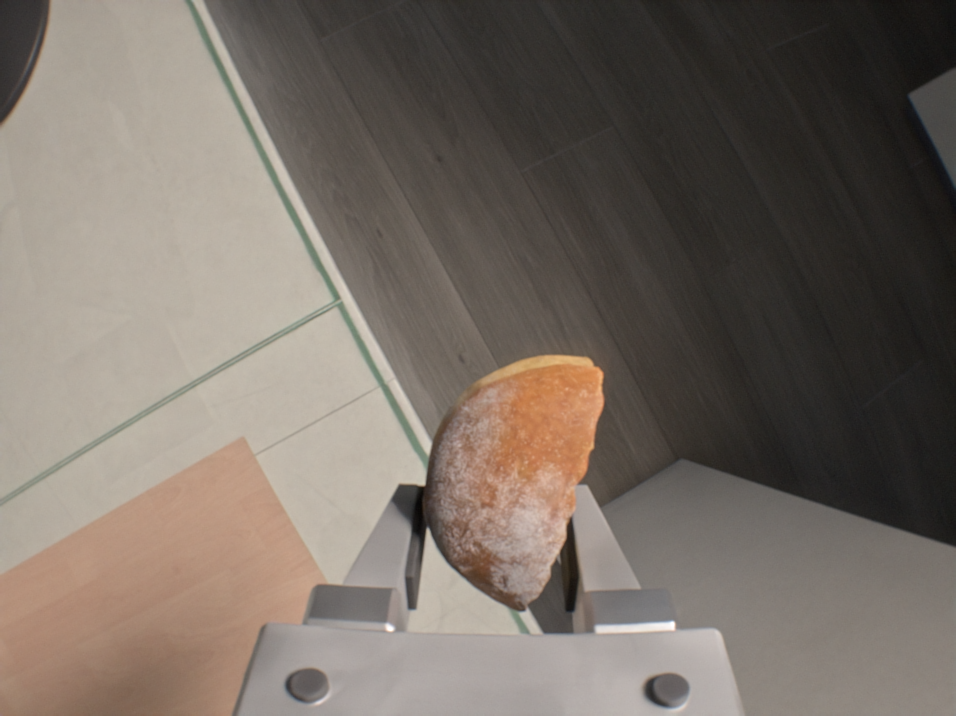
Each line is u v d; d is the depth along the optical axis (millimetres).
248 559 390
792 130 1424
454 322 1342
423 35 1359
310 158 1329
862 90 1449
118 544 383
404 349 1332
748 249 1401
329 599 118
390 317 1332
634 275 1377
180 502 388
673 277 1384
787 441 1393
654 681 91
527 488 131
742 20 1426
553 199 1368
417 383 1331
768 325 1399
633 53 1397
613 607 117
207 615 386
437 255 1344
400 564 133
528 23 1380
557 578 1340
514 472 131
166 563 385
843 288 1420
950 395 1440
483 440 134
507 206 1360
